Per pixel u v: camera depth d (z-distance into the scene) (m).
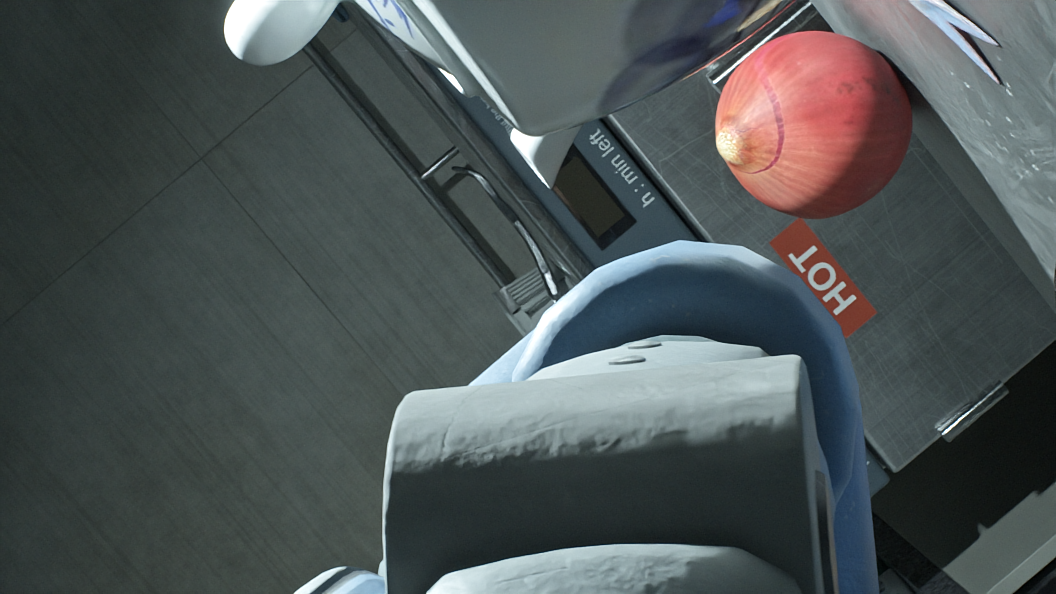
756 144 0.897
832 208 0.916
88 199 2.776
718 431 0.119
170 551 2.827
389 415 2.834
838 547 0.179
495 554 0.118
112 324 2.793
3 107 2.756
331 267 2.810
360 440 2.834
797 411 0.119
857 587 0.181
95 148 2.770
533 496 0.119
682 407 0.121
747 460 0.118
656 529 0.117
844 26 0.958
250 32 0.510
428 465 0.121
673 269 0.168
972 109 0.861
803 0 2.056
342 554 2.846
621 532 0.117
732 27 0.499
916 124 0.974
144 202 2.782
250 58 0.514
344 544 2.845
